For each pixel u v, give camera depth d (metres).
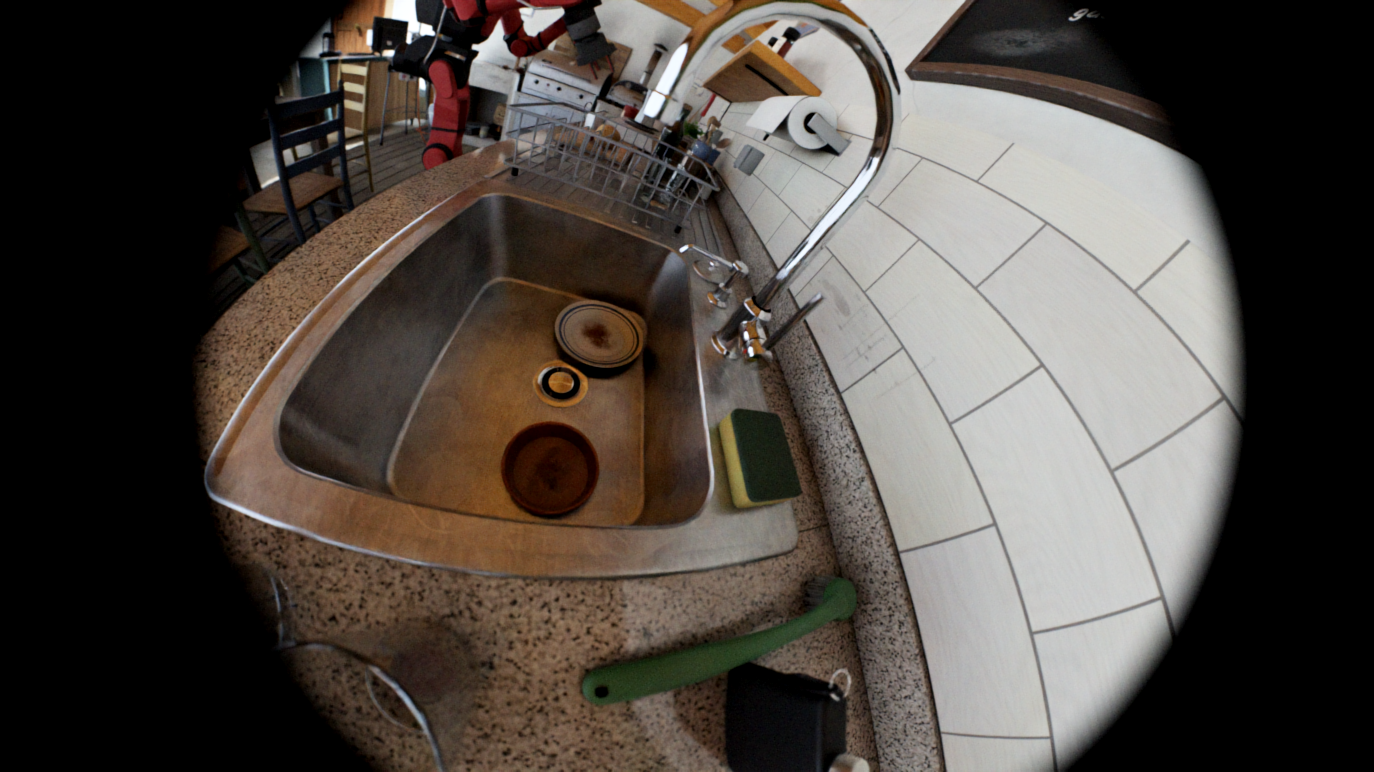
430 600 0.084
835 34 0.105
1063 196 0.117
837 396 0.324
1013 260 0.165
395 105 1.107
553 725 0.075
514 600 0.113
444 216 0.231
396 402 0.206
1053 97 0.096
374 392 0.168
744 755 0.086
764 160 0.660
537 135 0.541
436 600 0.086
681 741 0.096
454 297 0.305
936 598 0.164
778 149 0.601
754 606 0.186
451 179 0.273
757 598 0.192
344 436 0.127
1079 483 0.100
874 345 0.298
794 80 0.456
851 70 0.392
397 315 0.189
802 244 0.259
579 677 0.102
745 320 0.321
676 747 0.092
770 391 0.374
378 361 0.170
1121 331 0.086
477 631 0.090
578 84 1.735
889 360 0.277
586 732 0.080
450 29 0.283
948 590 0.159
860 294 0.328
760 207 0.619
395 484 0.186
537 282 0.462
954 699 0.105
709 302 0.423
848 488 0.274
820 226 0.240
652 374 0.457
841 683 0.163
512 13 0.411
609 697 0.095
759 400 0.344
